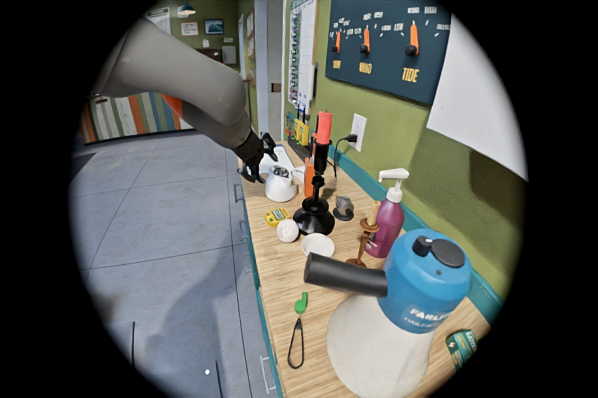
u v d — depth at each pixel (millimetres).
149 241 1662
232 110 365
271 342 860
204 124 378
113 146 3379
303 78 1215
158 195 2217
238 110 379
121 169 2677
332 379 302
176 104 348
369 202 720
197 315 1207
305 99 1231
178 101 343
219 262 1553
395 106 596
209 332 1131
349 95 817
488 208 380
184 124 3970
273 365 798
